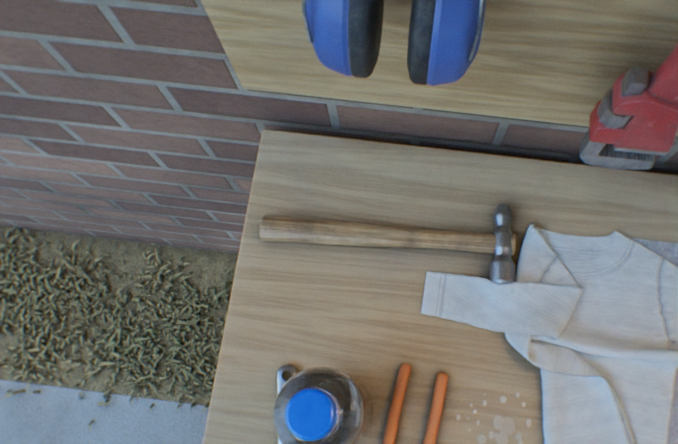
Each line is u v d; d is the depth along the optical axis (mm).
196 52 644
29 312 1581
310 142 759
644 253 715
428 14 380
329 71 607
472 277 706
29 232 1615
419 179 745
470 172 747
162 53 655
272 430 674
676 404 675
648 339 691
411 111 713
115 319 1574
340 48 404
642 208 734
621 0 453
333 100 711
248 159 931
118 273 1604
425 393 683
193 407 1518
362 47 401
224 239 1475
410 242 704
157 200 1215
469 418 676
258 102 740
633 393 676
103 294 1574
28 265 1612
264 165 752
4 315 1580
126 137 905
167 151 941
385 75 601
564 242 723
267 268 720
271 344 698
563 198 738
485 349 694
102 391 1530
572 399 674
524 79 576
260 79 640
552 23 490
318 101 718
